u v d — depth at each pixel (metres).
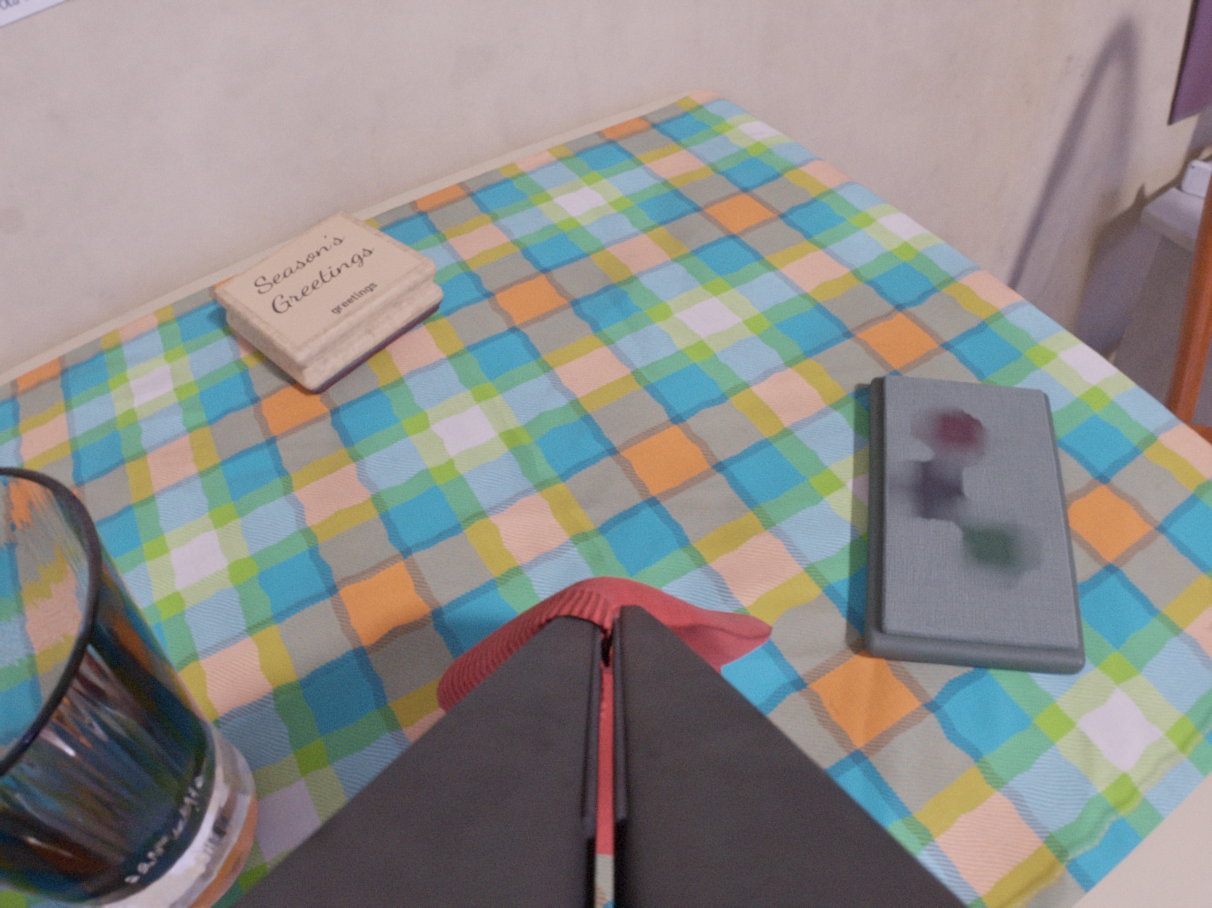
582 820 0.092
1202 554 0.255
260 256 0.414
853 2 0.518
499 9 0.415
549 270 0.379
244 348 0.367
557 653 0.138
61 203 0.364
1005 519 0.258
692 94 0.470
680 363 0.335
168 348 0.374
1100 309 0.997
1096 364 0.311
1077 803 0.212
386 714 0.251
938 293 0.347
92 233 0.381
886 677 0.243
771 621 0.260
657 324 0.351
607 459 0.307
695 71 0.497
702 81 0.504
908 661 0.246
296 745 0.247
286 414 0.338
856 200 0.391
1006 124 0.674
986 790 0.218
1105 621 0.245
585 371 0.337
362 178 0.439
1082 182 0.792
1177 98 0.779
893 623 0.240
